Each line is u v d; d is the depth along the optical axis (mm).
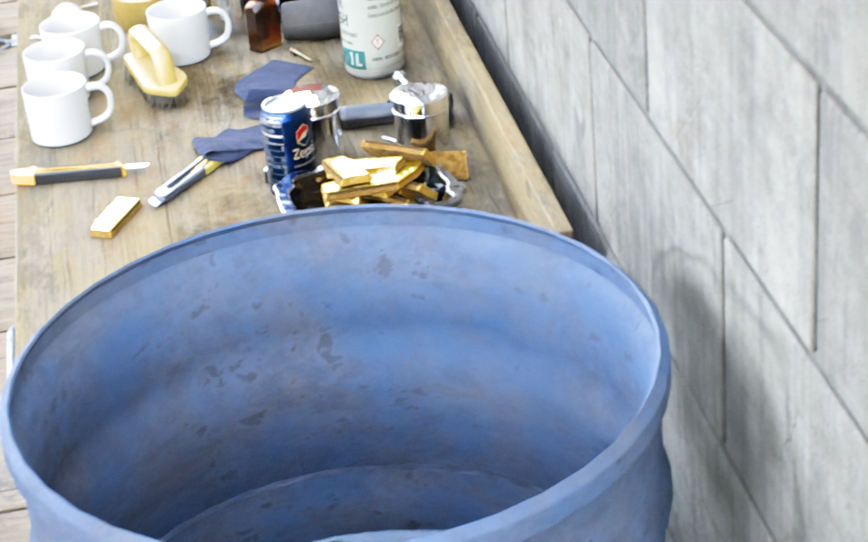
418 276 1944
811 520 1544
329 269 1948
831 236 1386
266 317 1959
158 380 1923
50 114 2597
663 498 1682
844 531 1464
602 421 1880
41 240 2393
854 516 1435
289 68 2786
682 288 1836
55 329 1789
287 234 1933
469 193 2411
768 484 1651
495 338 1955
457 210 1898
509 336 1940
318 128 2466
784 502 1612
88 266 2326
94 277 2301
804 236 1448
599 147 2094
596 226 2188
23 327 2213
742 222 1604
